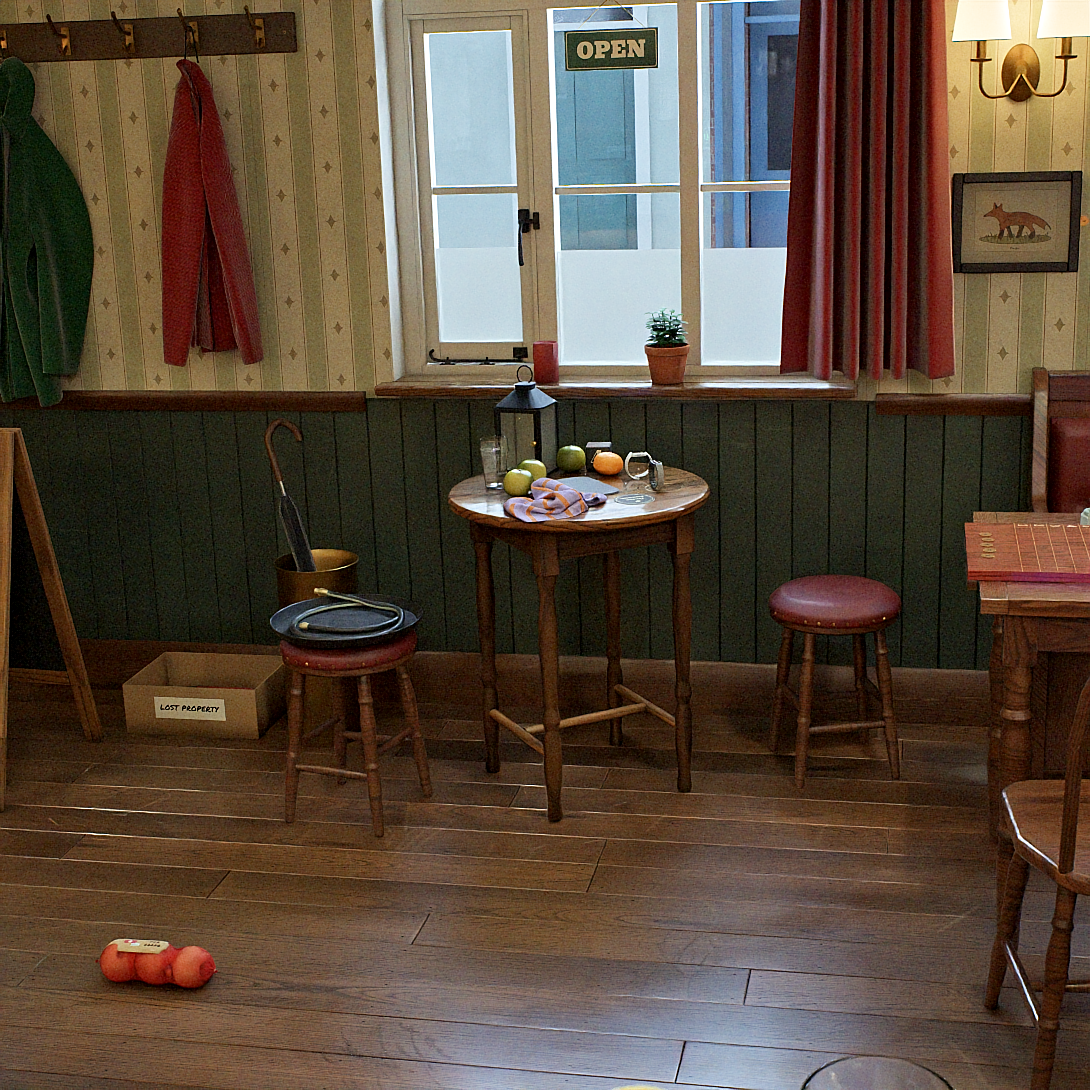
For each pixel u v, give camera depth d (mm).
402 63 4530
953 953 3398
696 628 4658
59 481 4932
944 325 4155
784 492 4511
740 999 3257
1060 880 2747
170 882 3818
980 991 3256
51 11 4573
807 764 4342
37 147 4632
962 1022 3153
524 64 4489
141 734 4700
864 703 4415
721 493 4546
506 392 4520
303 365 4690
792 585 4252
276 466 4584
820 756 4392
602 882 3747
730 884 3718
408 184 4612
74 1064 3117
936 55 3982
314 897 3725
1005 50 4120
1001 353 4306
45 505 4962
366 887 3762
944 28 4004
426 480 4705
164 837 4049
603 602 4693
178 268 4546
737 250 4515
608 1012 3228
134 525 4920
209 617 4949
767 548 4560
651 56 4378
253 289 4599
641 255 4569
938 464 4410
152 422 4825
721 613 4633
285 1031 3202
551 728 3988
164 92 4569
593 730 4616
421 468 4698
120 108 4605
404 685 4124
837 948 3433
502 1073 3042
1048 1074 2808
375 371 4652
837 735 4523
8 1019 3276
